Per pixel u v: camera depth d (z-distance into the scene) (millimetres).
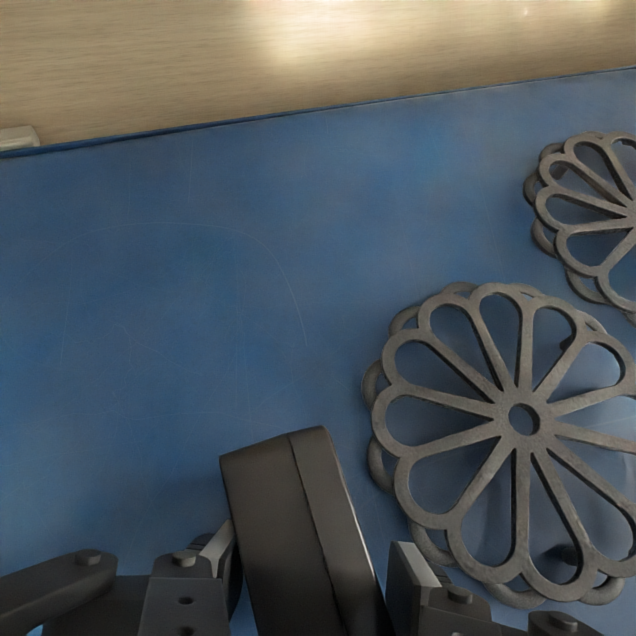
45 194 302
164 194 310
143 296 276
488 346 261
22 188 302
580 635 84
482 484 227
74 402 244
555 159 330
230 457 122
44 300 269
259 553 111
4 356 252
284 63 398
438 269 304
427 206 326
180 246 293
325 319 280
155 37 345
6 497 220
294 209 314
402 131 354
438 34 418
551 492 231
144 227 297
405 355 275
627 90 405
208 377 256
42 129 383
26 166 310
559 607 223
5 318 262
